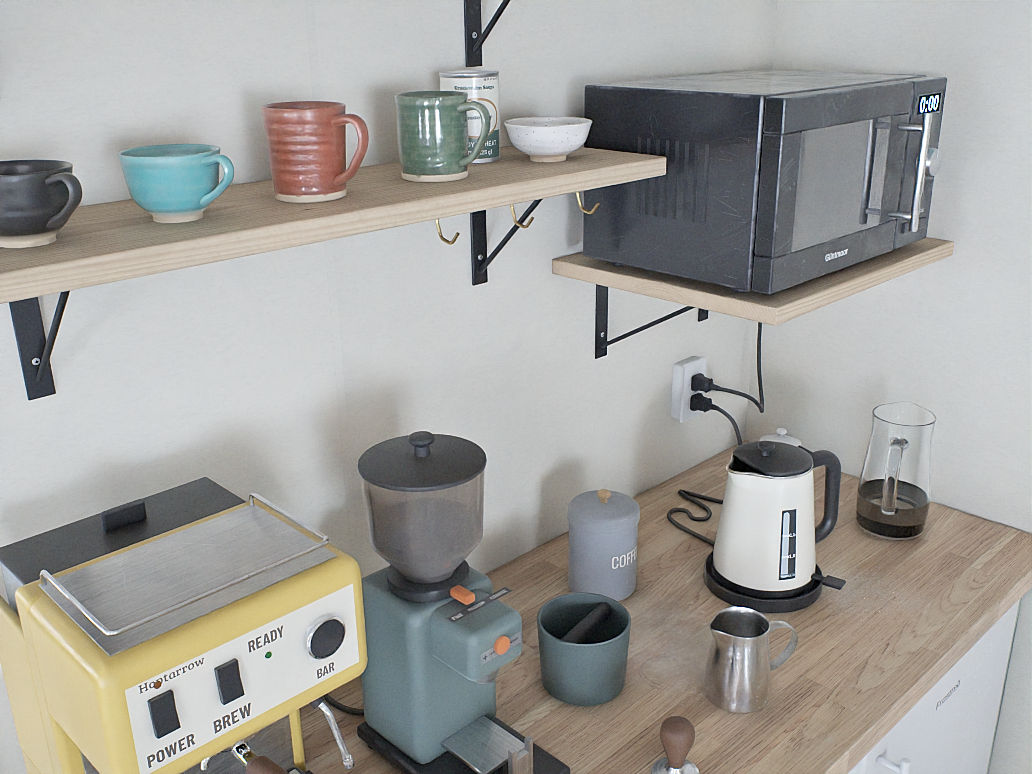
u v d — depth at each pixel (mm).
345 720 1290
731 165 1279
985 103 1595
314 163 1010
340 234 976
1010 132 1579
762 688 1288
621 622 1351
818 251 1348
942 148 1661
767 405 2044
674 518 1783
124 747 791
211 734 846
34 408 1049
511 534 1646
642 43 1576
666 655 1409
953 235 1685
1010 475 1721
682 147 1326
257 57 1128
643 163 1273
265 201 1038
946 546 1679
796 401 1992
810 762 1207
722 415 2019
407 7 1252
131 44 1028
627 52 1557
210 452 1210
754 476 1467
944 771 1635
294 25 1150
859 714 1287
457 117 1120
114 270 828
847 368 1892
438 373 1442
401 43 1259
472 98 1243
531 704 1314
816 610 1508
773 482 1458
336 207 1001
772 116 1220
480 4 1325
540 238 1522
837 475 1562
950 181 1665
